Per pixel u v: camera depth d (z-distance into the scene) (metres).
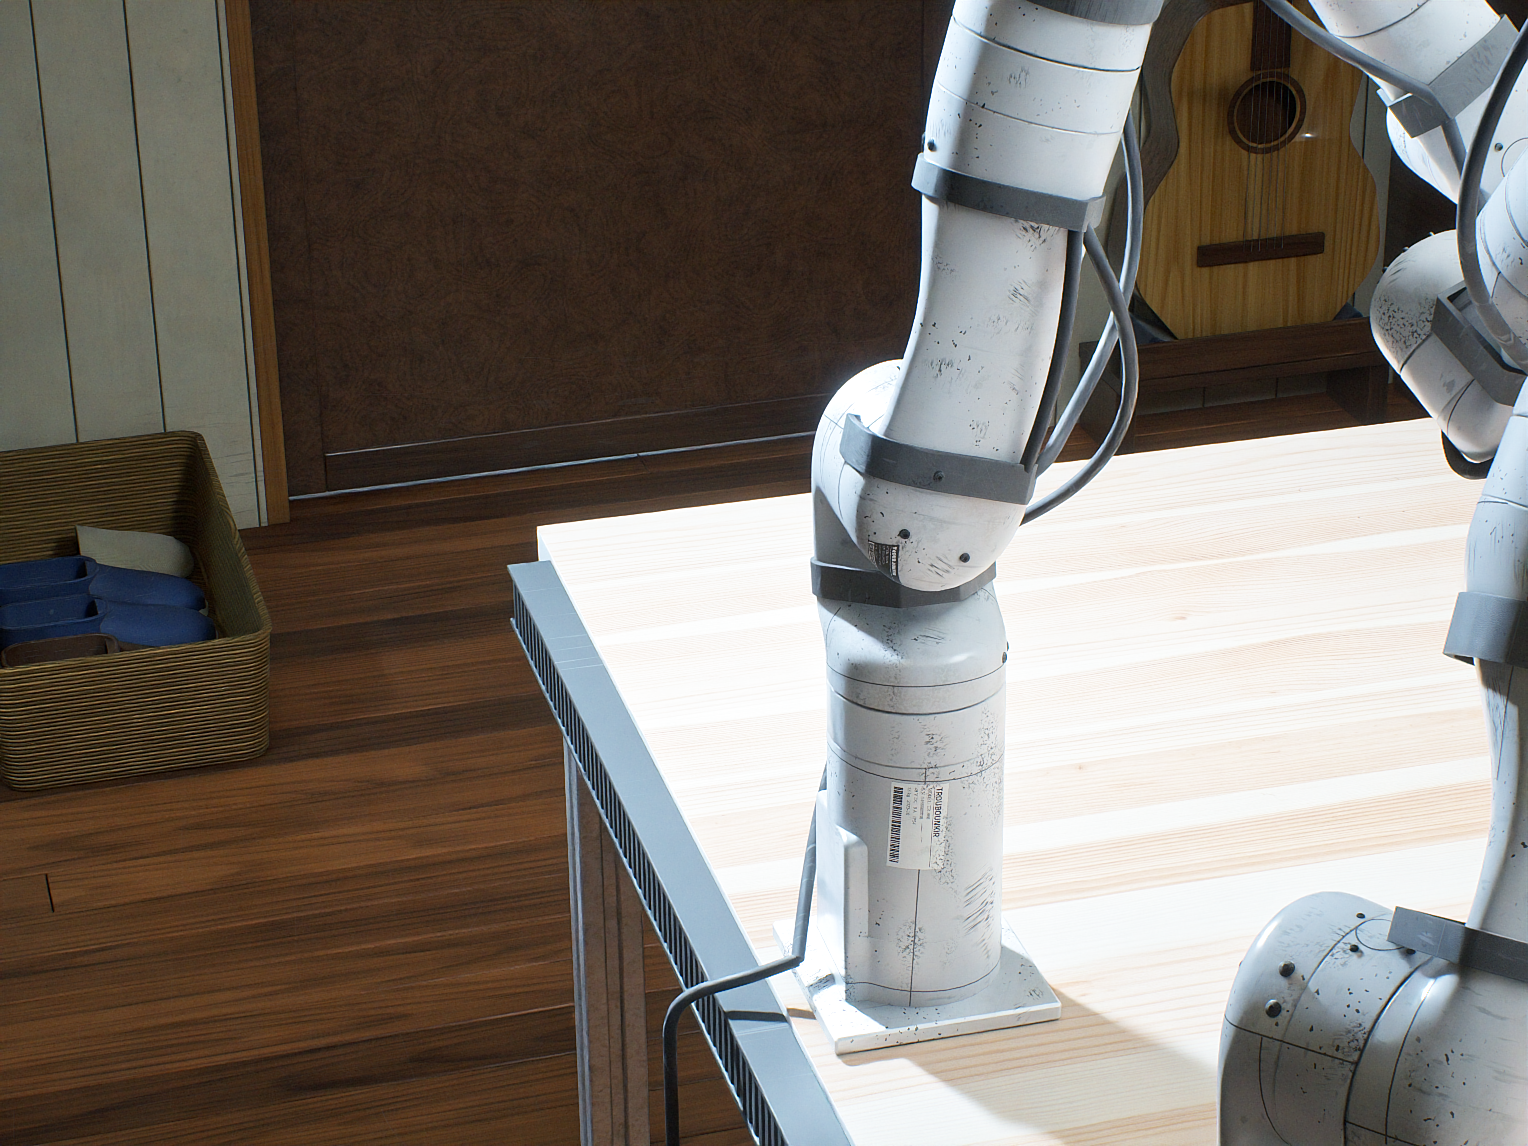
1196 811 1.956
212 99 4.119
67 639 3.890
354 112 4.240
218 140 4.142
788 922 1.828
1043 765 2.009
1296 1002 1.169
